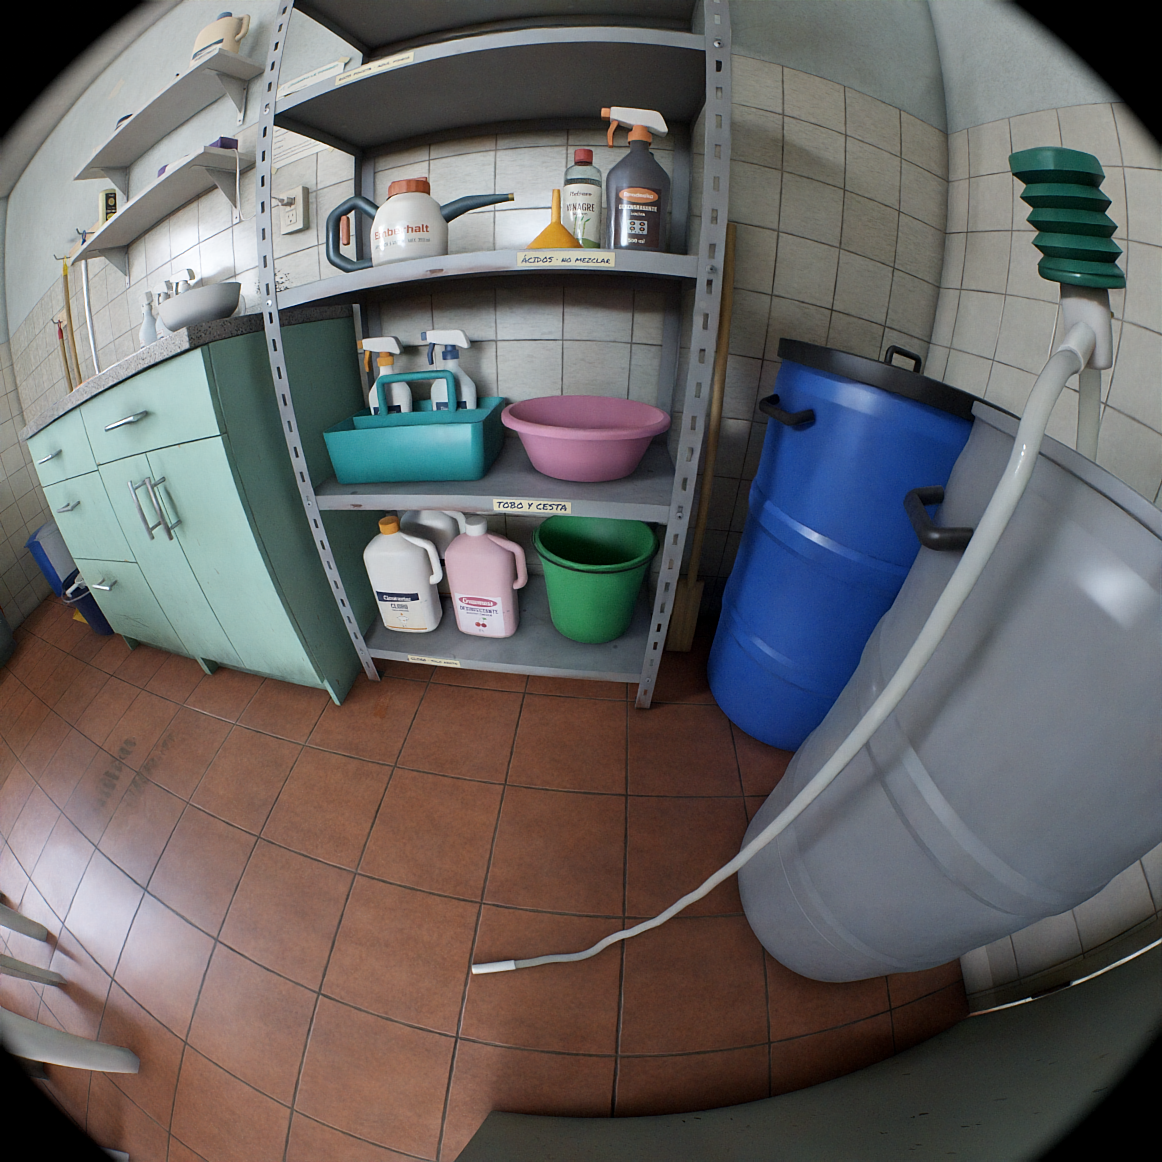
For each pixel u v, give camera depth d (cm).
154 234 52.9
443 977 48.2
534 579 117.3
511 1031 41.8
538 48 26.3
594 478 71.3
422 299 76.4
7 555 84.2
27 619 98.7
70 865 36.9
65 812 46.2
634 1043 40.5
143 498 57.0
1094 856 11.0
